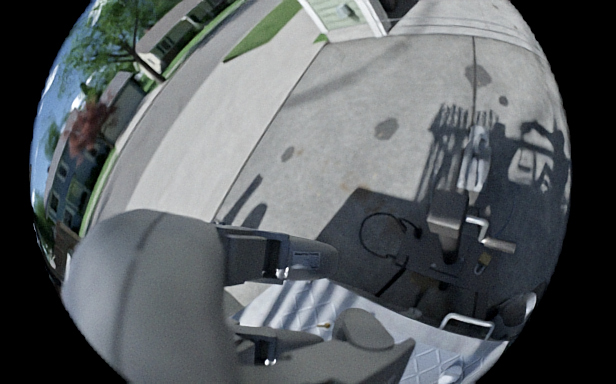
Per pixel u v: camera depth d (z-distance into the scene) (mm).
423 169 1350
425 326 329
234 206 2180
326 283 491
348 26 2408
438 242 741
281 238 118
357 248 1349
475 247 644
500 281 760
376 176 1522
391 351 51
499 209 946
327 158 1840
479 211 698
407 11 2322
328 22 2485
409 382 268
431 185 1272
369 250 1282
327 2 2204
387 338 60
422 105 1574
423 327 330
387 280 785
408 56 1907
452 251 532
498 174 1028
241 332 106
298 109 2393
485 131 761
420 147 1432
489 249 604
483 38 1465
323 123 2071
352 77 2186
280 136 2323
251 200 2087
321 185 1741
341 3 2129
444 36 1768
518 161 959
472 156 757
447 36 1746
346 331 70
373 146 1653
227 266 90
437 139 1383
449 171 1240
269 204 1938
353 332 66
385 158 1549
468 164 770
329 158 1829
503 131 1096
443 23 1863
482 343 227
